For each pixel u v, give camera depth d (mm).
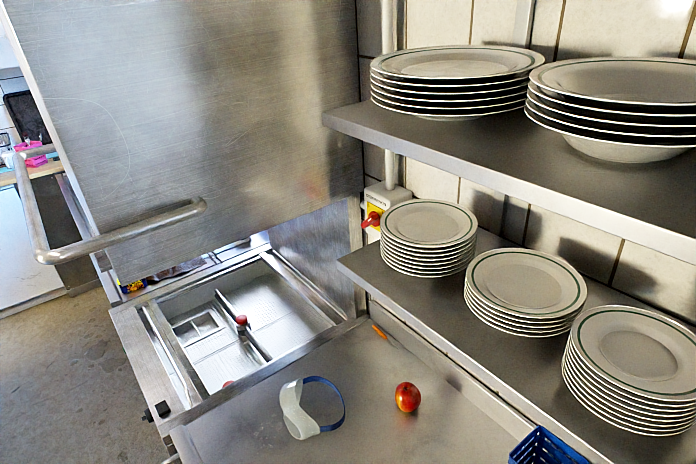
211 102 857
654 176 419
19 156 1205
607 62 521
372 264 804
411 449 1030
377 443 1048
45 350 2595
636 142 398
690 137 406
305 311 1654
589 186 410
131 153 805
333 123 664
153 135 816
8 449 2049
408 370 1230
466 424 1076
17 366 2499
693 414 462
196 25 788
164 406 1166
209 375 1418
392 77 608
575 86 500
